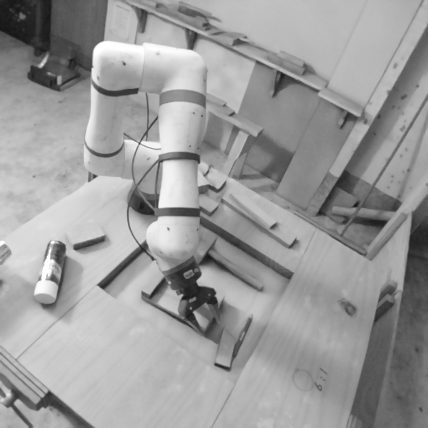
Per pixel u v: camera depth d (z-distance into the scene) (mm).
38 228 1172
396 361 2167
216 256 1310
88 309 1018
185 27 2713
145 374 929
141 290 1116
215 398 930
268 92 2854
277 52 2656
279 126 2954
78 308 1012
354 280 1390
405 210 2429
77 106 3287
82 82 3636
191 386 937
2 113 2924
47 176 2536
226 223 1432
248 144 2712
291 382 1016
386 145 2602
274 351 1078
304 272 1351
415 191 2390
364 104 2375
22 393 813
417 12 1948
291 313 1198
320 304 1258
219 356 1048
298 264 1375
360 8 2225
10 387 862
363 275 1424
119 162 1187
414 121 2317
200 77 902
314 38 2473
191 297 1020
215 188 1542
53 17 3700
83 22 3544
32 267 1063
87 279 1088
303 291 1282
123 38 3249
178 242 857
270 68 2747
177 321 1119
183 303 1015
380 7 2031
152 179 1251
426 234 2766
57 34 3798
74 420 1495
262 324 1191
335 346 1145
